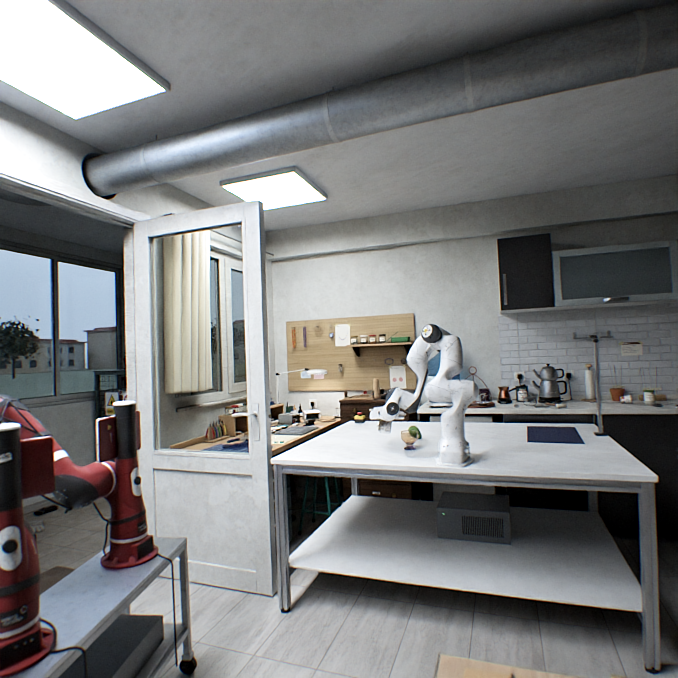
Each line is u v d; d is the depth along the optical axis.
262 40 1.749
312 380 4.370
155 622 1.703
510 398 3.563
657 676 1.709
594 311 3.560
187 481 2.671
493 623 2.126
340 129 2.009
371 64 1.927
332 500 4.071
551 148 2.813
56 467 1.513
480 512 2.518
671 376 3.371
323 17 1.640
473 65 1.747
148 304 2.765
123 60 1.768
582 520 2.752
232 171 2.994
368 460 2.204
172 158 2.298
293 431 3.480
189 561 2.640
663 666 1.762
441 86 1.800
